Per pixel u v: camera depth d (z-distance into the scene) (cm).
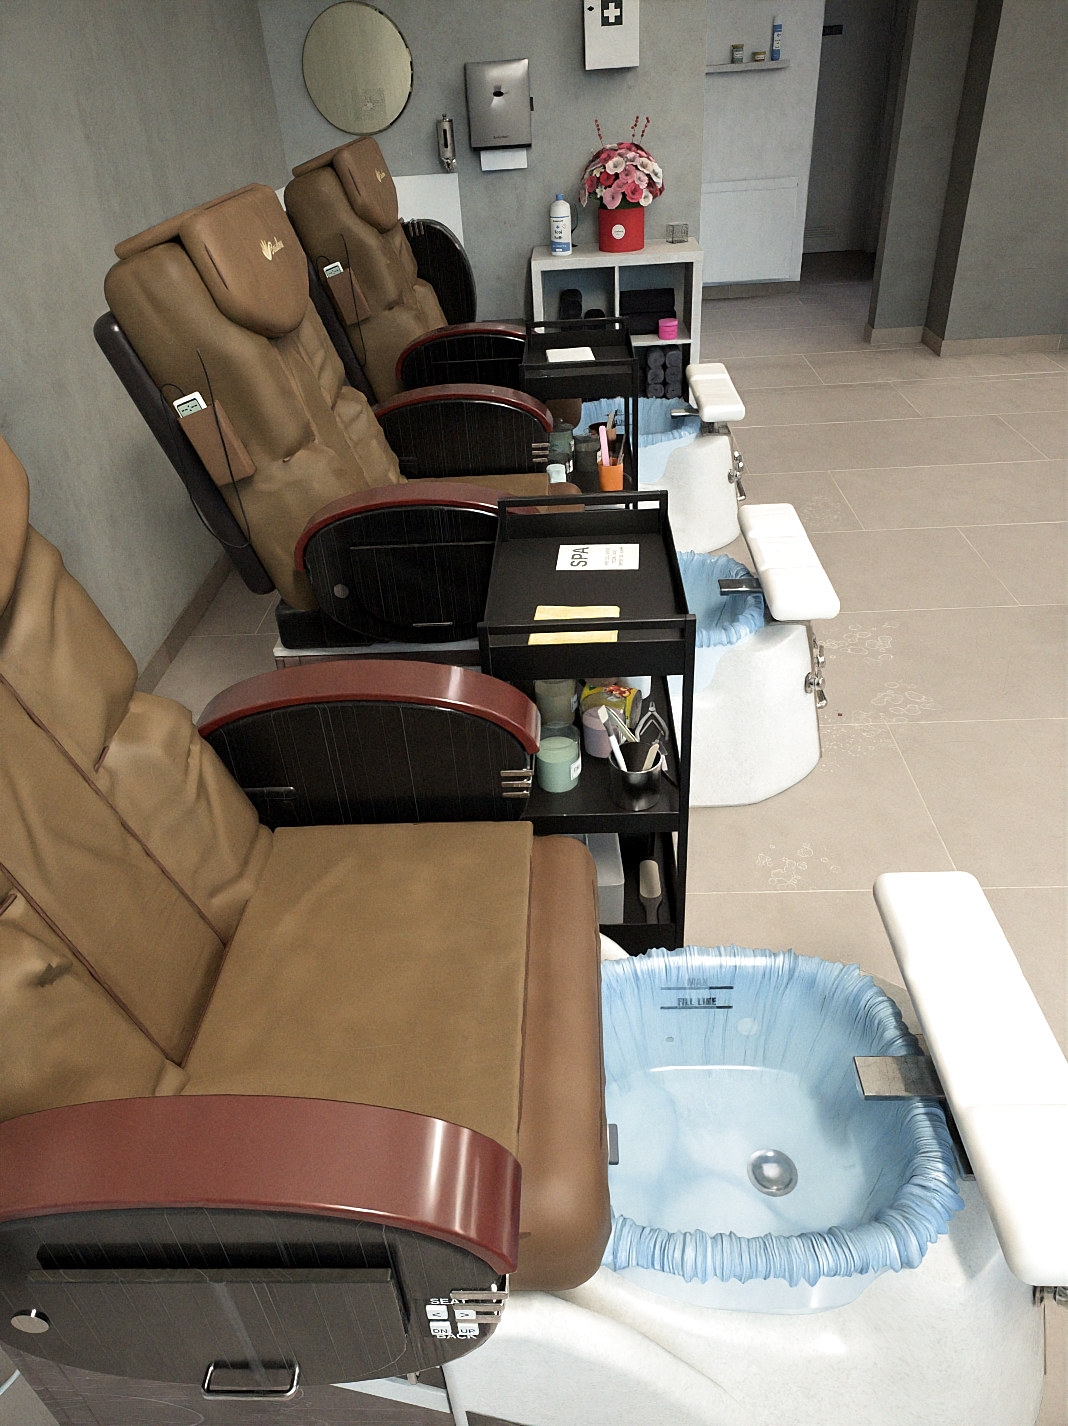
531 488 247.5
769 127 645.2
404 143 453.0
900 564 338.9
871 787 240.3
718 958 146.2
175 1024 115.1
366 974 118.3
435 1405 120.5
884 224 547.4
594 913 130.2
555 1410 112.8
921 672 281.6
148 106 312.0
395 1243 77.2
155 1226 76.8
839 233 812.8
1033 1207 101.7
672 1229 133.5
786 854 222.4
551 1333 103.8
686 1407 111.7
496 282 485.0
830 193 796.8
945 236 534.9
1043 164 493.1
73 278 261.7
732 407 329.4
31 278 241.7
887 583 327.9
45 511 244.1
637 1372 107.7
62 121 259.3
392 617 203.6
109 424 278.6
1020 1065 116.3
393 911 126.8
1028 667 280.4
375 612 203.1
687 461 343.9
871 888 212.1
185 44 344.0
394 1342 83.1
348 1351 84.2
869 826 228.6
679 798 159.9
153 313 182.6
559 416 330.6
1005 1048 118.3
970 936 132.0
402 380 316.6
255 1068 108.1
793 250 685.7
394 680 135.2
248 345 189.8
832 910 207.4
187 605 326.8
